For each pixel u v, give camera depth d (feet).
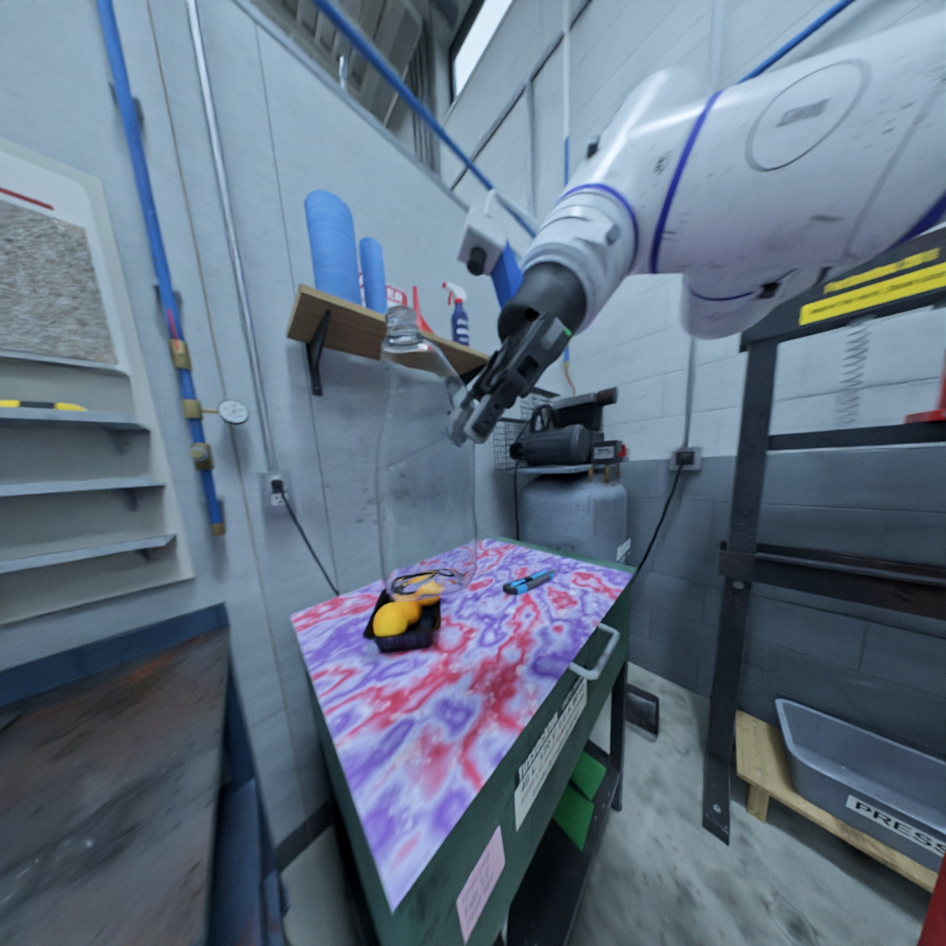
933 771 2.298
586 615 1.725
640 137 0.635
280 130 2.111
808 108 0.474
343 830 2.217
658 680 4.308
